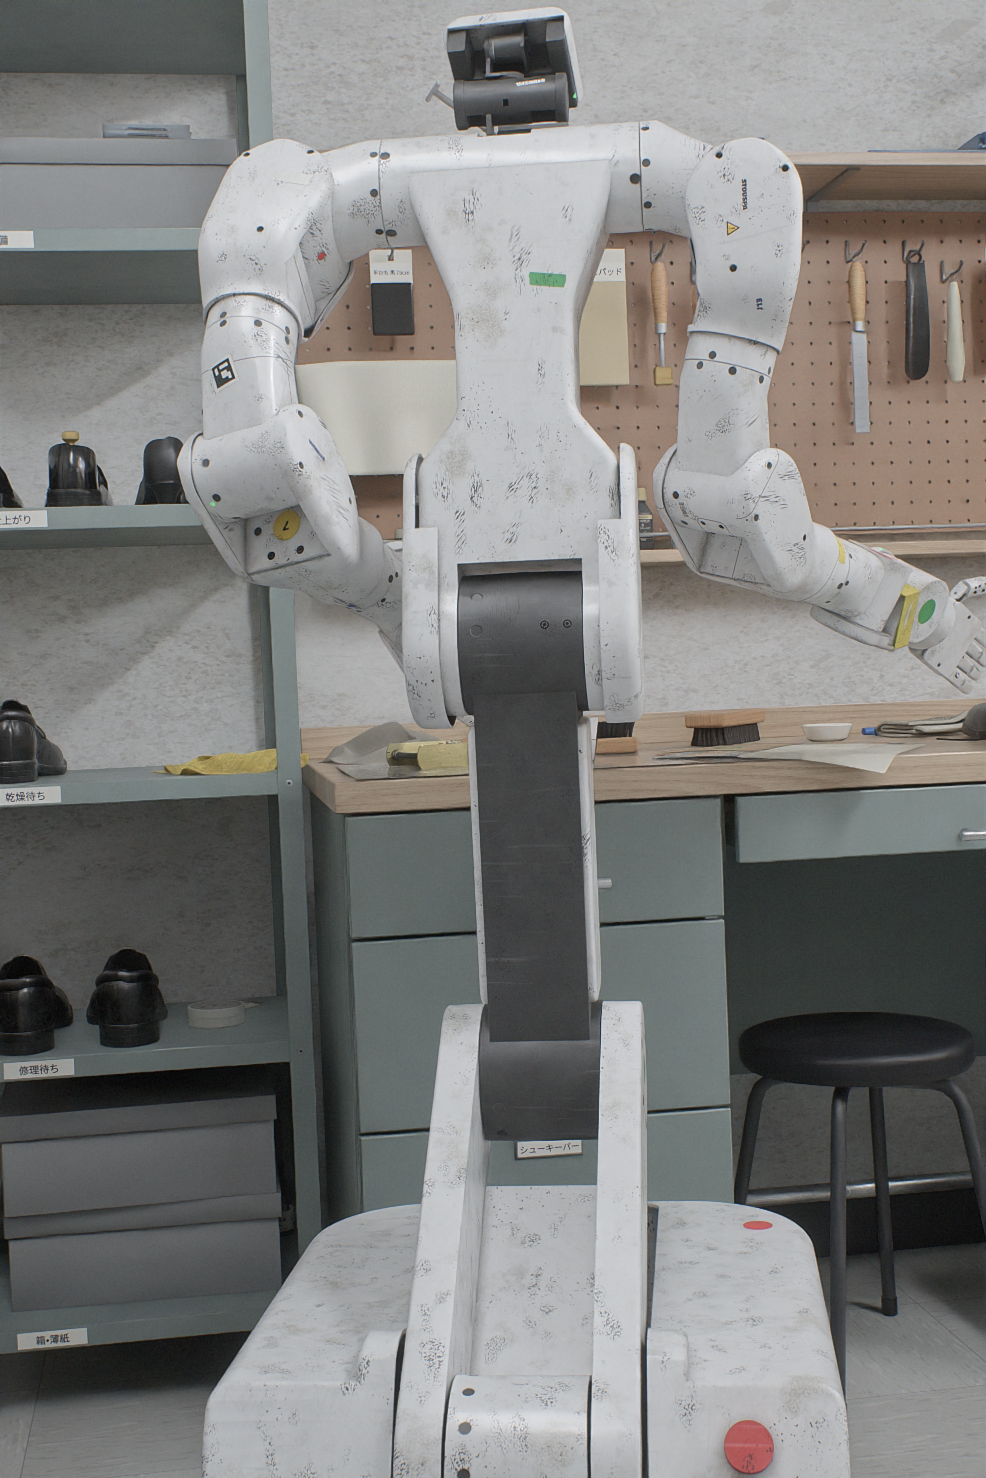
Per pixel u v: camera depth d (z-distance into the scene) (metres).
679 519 1.870
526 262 1.775
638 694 1.739
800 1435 1.469
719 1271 1.764
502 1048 1.794
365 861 2.190
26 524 2.386
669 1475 1.466
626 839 2.239
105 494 2.571
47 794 2.402
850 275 2.861
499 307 1.775
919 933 2.939
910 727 2.717
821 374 2.905
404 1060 2.205
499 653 1.737
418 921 2.202
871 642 2.051
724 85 2.888
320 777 2.396
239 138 2.755
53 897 2.769
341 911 2.287
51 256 2.410
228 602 2.795
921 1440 2.270
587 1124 1.793
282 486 1.701
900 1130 2.993
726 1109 2.271
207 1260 2.525
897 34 2.929
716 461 1.812
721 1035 2.266
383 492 2.803
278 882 2.803
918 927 2.938
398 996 2.201
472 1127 1.730
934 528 2.850
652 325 2.865
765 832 2.266
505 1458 1.459
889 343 2.921
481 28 1.851
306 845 2.826
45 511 2.389
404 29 2.807
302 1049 2.461
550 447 1.760
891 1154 2.992
